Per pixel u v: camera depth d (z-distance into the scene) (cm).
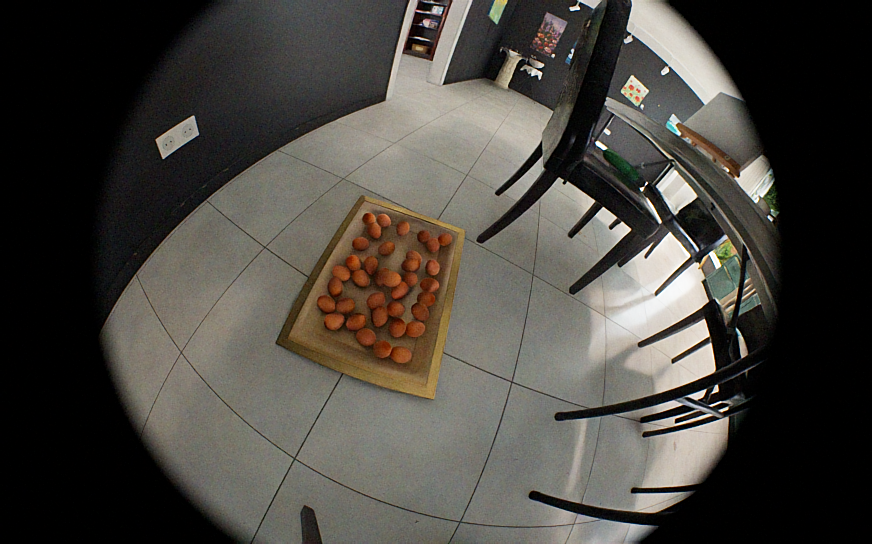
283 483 29.3
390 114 141.4
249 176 77.0
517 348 67.9
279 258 62.5
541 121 274.4
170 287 42.3
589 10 202.4
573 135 47.7
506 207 109.6
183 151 43.6
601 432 55.0
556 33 273.2
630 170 59.8
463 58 240.3
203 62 30.1
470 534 31.1
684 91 206.4
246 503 21.2
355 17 73.3
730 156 24.7
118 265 27.5
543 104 403.8
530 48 323.1
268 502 24.2
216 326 44.4
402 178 100.1
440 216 92.2
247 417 35.6
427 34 364.3
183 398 29.2
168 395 26.8
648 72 233.6
